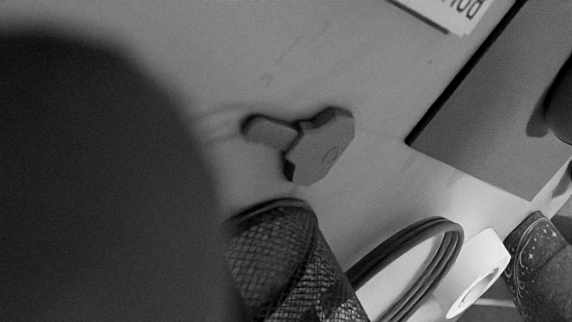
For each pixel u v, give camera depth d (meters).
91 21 0.111
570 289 0.409
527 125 0.289
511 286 0.442
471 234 0.375
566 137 0.275
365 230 0.262
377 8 0.160
